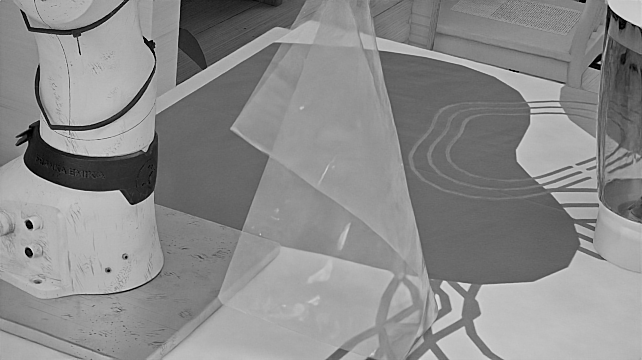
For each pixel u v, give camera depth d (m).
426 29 3.417
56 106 1.365
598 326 1.494
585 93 2.075
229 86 1.969
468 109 1.979
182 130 1.826
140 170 1.402
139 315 1.397
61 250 1.400
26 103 3.072
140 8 2.848
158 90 2.943
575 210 1.732
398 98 1.990
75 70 1.332
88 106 1.353
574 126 1.962
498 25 3.573
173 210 1.598
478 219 1.685
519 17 3.641
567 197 1.761
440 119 1.939
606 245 1.620
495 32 3.525
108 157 1.379
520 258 1.610
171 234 1.548
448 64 2.125
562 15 3.688
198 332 1.410
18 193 1.421
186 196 1.665
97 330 1.367
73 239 1.399
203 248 1.528
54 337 1.351
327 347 1.408
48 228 1.407
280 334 1.421
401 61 2.117
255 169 1.746
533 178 1.801
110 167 1.381
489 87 2.059
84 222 1.397
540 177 1.805
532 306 1.518
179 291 1.445
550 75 3.485
